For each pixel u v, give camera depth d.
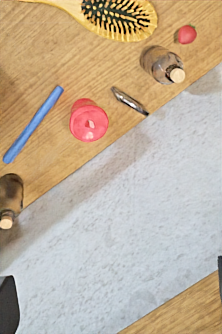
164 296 0.283
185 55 0.476
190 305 0.237
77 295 0.345
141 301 0.293
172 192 0.366
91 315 0.316
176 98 0.504
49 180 0.532
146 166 0.429
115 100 0.489
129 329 0.253
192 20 0.455
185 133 0.428
